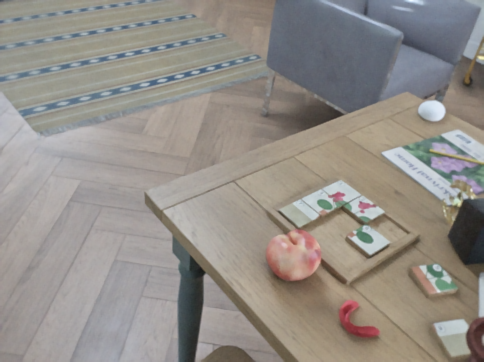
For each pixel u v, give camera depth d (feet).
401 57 7.643
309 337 2.512
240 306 2.704
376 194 3.501
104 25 11.334
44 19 11.236
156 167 7.431
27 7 11.679
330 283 2.806
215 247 2.931
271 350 5.184
